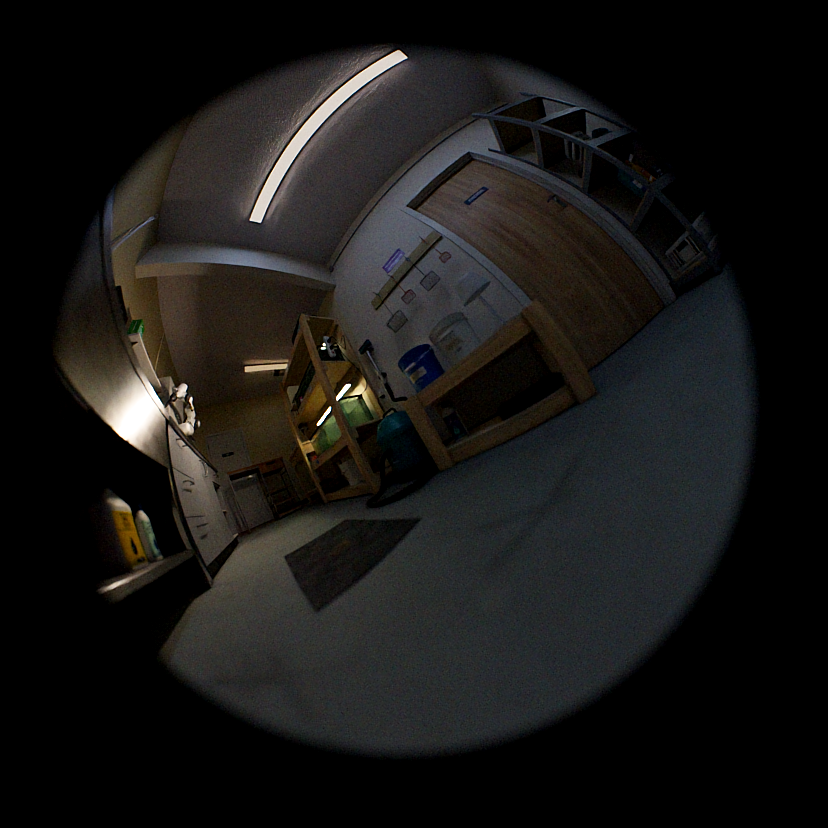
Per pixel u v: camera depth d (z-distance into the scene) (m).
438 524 0.403
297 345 1.686
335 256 1.746
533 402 0.637
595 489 0.166
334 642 0.102
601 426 0.278
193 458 0.719
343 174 0.848
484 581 0.160
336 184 0.934
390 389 1.453
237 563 0.499
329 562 0.395
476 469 0.640
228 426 2.672
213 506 0.785
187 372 1.603
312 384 1.531
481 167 0.610
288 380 2.216
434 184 0.874
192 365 1.611
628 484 0.112
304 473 3.423
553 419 0.561
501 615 0.092
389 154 0.748
